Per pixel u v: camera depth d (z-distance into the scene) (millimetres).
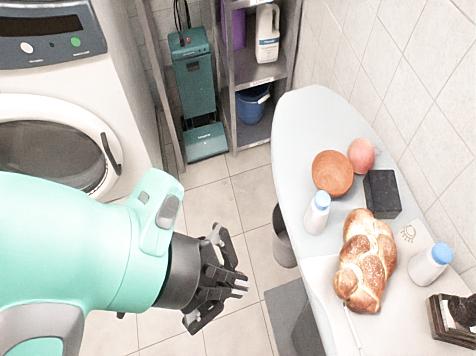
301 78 1618
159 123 2008
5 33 859
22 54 900
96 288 281
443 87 753
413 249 791
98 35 917
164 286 335
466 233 773
